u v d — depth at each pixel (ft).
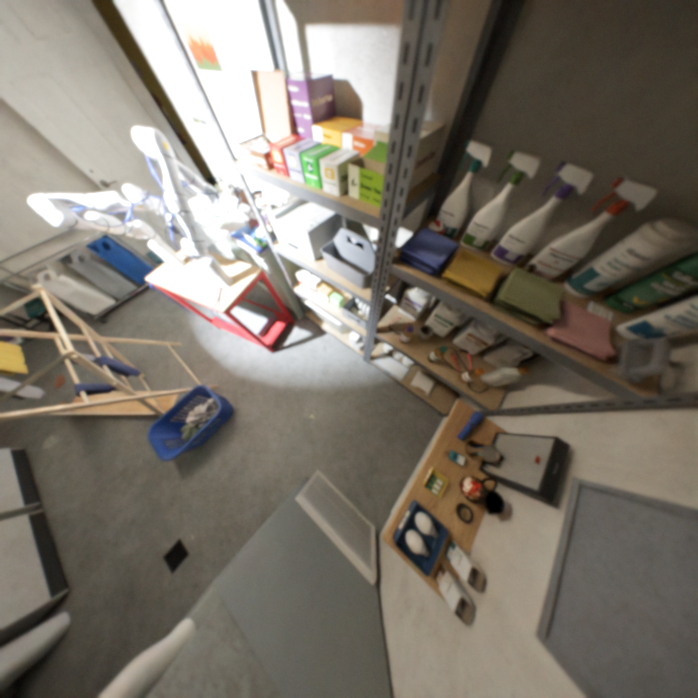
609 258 1.532
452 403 4.907
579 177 1.329
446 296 1.945
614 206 1.321
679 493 1.075
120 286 6.724
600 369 1.489
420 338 3.548
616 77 1.169
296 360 5.945
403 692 1.655
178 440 4.688
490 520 2.045
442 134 1.821
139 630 3.416
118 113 4.969
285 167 2.103
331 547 2.896
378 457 4.679
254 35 2.280
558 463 1.638
